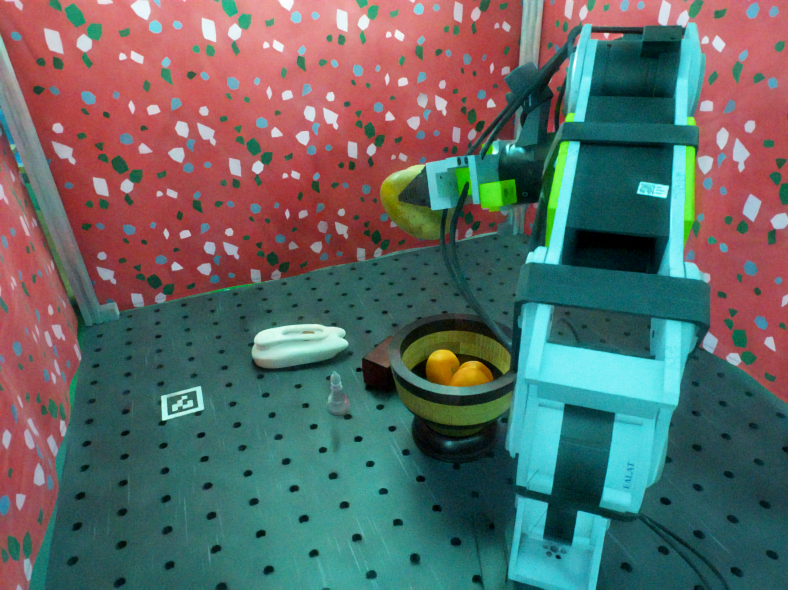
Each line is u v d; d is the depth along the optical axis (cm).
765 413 80.7
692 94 35.0
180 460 77.2
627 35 45.9
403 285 117.7
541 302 26.6
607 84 36.0
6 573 56.9
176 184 106.0
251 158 108.3
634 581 59.6
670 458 74.2
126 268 109.4
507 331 75.8
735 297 86.9
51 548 65.9
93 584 61.8
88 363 97.9
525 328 28.1
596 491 28.7
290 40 101.7
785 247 78.0
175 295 116.2
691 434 77.7
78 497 73.1
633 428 27.8
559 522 48.0
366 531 66.3
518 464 29.8
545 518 48.4
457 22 111.1
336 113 110.8
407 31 108.8
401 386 69.9
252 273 119.9
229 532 66.9
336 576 61.5
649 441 27.5
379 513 68.4
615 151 32.1
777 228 78.4
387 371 85.5
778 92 73.5
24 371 73.5
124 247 107.4
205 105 101.3
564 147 32.9
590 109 34.6
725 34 79.1
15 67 88.3
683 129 31.5
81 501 71.8
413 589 59.8
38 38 87.6
